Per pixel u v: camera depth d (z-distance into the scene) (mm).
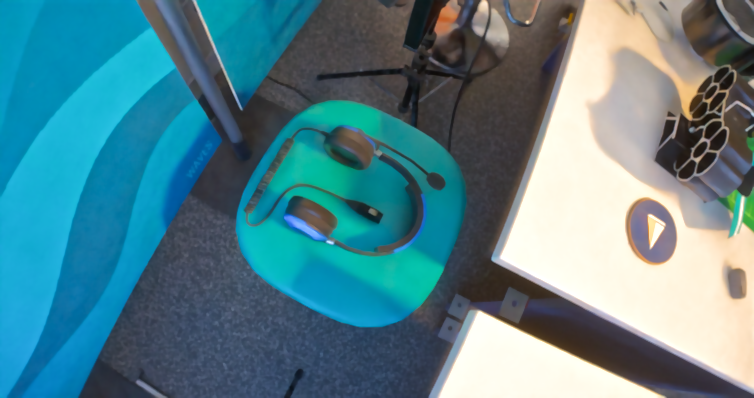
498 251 490
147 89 651
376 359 1140
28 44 383
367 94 1373
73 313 697
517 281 1243
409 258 668
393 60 1421
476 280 1232
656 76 589
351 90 1371
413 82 1073
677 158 508
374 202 689
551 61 1407
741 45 504
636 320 471
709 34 533
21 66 387
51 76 440
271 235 659
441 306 1201
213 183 1232
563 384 441
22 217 485
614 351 655
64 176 543
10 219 463
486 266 1247
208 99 890
